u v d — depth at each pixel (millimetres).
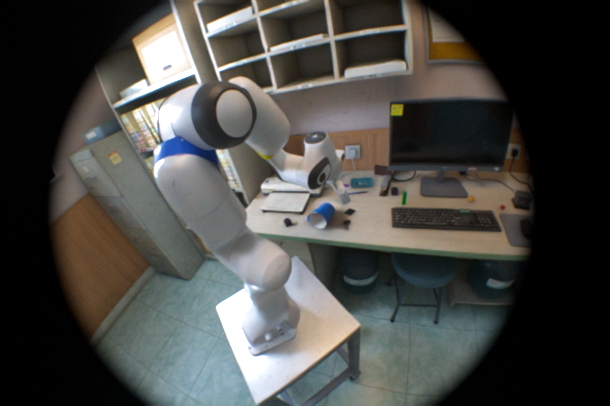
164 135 358
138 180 1418
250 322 640
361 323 1290
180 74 901
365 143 1189
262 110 410
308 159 640
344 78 751
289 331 669
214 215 372
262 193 1336
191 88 308
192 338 1432
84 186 1449
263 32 734
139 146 1341
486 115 736
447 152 889
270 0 758
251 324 636
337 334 638
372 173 1241
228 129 300
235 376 1185
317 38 690
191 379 1203
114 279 1678
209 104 276
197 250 1959
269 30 772
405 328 1198
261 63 1097
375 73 698
